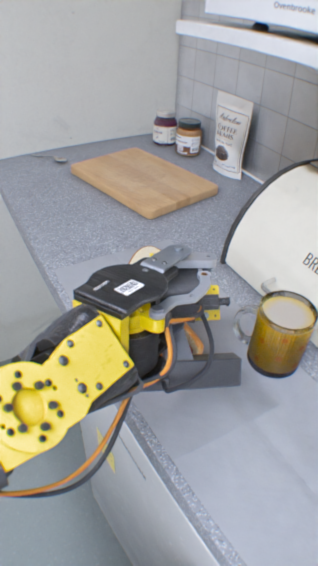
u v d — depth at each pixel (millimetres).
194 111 1244
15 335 1551
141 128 1323
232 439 485
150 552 739
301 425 502
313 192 666
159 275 359
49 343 276
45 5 947
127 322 319
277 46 405
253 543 378
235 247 738
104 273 358
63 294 691
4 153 1146
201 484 438
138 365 357
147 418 509
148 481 565
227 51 1024
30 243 808
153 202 910
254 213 711
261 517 403
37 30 981
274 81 920
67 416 255
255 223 705
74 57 1079
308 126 877
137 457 576
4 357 1584
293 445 477
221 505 416
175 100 1315
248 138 1070
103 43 1093
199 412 519
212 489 432
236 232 735
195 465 457
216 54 1067
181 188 973
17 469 1321
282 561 359
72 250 792
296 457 463
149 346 355
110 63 1141
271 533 387
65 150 1204
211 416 514
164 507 535
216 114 1063
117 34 1094
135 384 325
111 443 328
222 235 858
